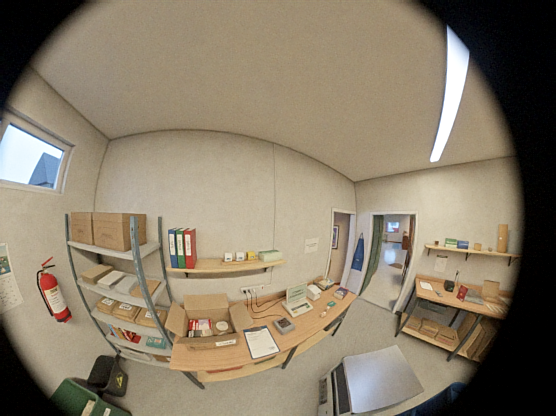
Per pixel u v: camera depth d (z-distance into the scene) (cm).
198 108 63.6
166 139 81.1
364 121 49.2
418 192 57.9
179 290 87.1
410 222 178.0
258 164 115.7
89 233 28.1
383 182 129.1
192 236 76.8
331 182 161.6
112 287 36.9
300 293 104.0
